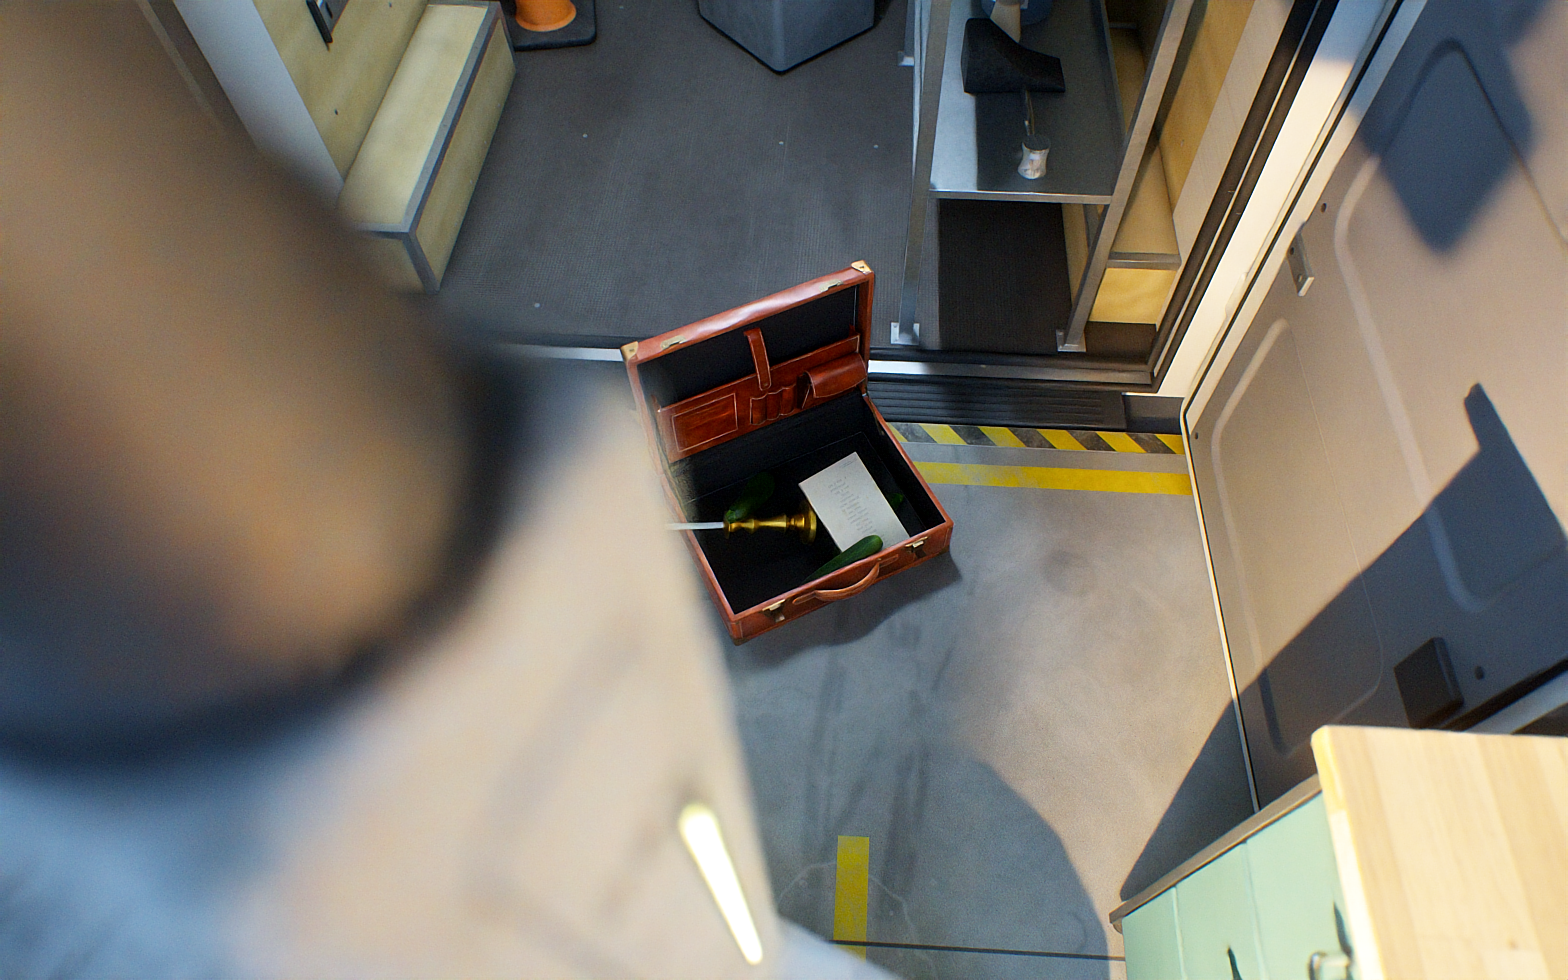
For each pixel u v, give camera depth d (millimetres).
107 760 96
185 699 89
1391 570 1219
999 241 2343
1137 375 2123
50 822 95
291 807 96
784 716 1719
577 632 133
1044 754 1684
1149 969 1308
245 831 95
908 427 2050
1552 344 968
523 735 129
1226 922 1061
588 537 125
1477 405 1080
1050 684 1752
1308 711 1441
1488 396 1062
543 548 116
